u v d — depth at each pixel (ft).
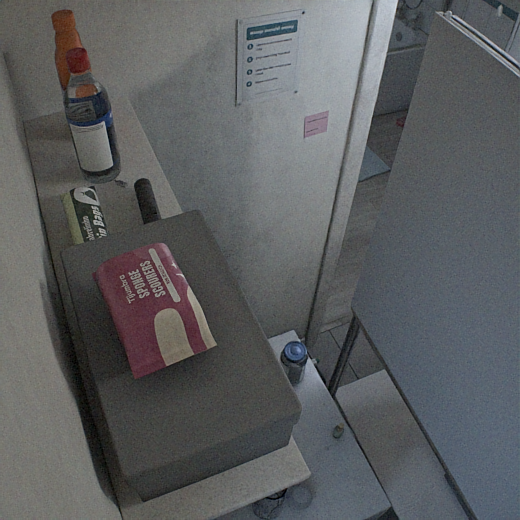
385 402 7.025
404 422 6.837
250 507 4.252
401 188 3.949
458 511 6.063
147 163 3.166
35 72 3.395
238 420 1.757
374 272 4.749
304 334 8.071
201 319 1.773
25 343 1.224
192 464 1.758
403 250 4.171
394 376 4.910
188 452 1.680
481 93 2.850
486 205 3.093
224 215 5.291
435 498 6.177
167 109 4.078
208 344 1.800
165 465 1.662
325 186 5.594
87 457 1.605
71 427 1.500
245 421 1.755
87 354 1.903
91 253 2.209
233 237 5.610
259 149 4.806
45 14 3.130
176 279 1.785
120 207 2.928
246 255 5.943
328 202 5.825
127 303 1.715
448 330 3.851
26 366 1.144
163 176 3.093
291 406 1.792
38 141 3.304
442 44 3.027
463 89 2.982
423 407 4.516
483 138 2.949
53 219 2.865
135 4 3.331
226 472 2.018
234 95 4.236
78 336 2.398
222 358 1.907
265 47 3.986
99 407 2.180
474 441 3.858
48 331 1.708
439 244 3.680
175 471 1.746
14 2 2.989
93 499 1.413
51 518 0.872
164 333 1.726
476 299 3.433
